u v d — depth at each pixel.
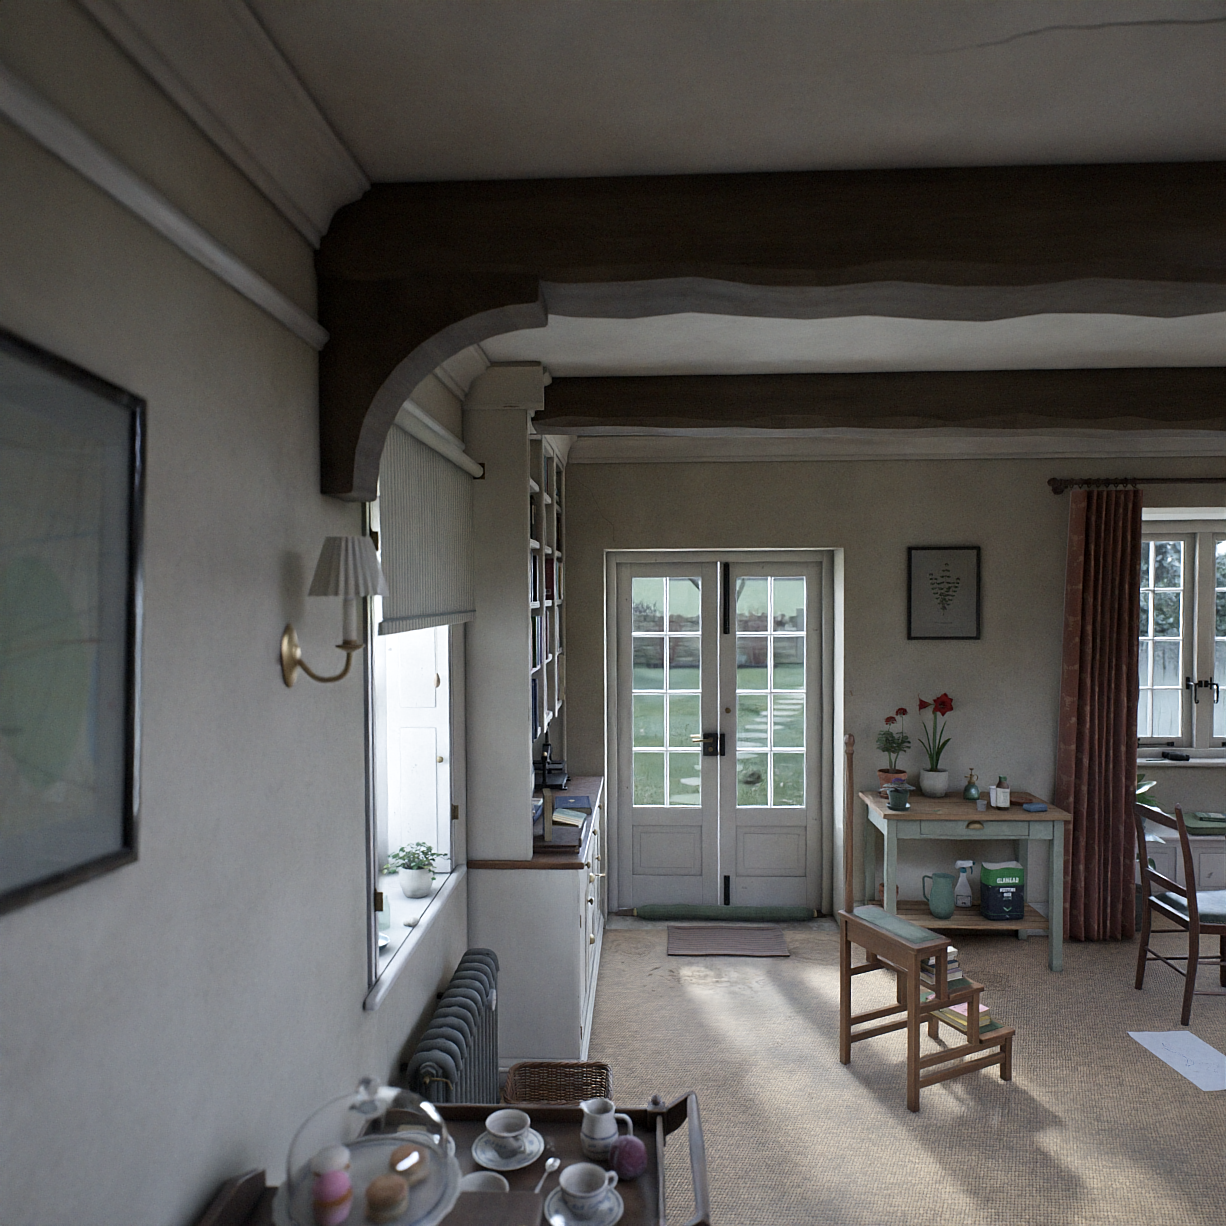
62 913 1.037
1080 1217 2.669
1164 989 4.186
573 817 3.892
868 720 4.877
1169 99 1.526
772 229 1.792
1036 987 4.214
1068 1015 3.935
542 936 3.376
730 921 5.075
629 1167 1.754
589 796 4.421
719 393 3.450
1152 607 5.695
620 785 5.248
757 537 4.874
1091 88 1.492
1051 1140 3.043
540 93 1.498
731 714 5.208
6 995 0.945
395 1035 2.410
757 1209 2.711
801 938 4.822
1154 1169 2.888
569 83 1.469
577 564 4.920
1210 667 5.682
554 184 1.805
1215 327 2.860
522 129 1.615
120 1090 1.149
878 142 1.668
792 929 4.951
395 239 1.829
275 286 1.643
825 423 3.454
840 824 4.963
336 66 1.419
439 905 2.786
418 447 2.453
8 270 0.952
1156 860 5.218
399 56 1.393
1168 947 4.676
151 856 1.224
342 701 1.998
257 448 1.564
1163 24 1.324
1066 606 4.722
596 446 4.841
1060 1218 2.665
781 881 5.225
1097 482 4.681
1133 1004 4.036
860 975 4.355
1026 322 2.796
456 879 3.037
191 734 1.333
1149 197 1.753
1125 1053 3.611
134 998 1.182
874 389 3.426
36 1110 0.991
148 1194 1.213
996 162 1.748
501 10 1.284
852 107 1.547
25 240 0.979
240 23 1.274
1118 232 1.761
